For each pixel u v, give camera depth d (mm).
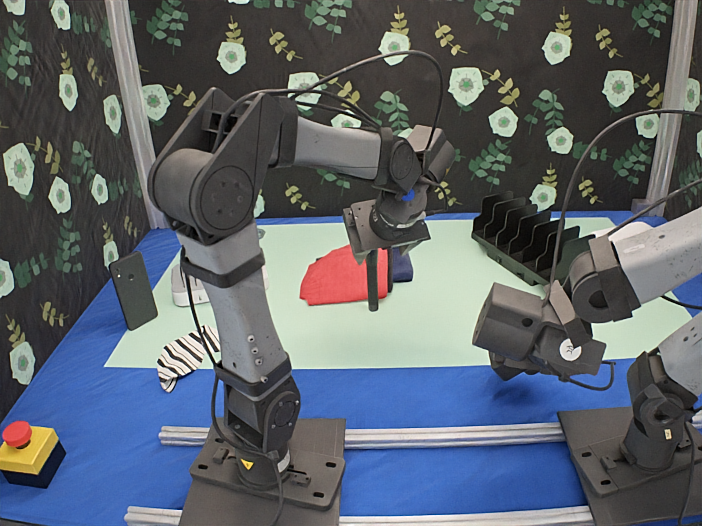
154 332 951
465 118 1235
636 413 558
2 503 607
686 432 632
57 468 664
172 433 705
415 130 704
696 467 591
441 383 807
